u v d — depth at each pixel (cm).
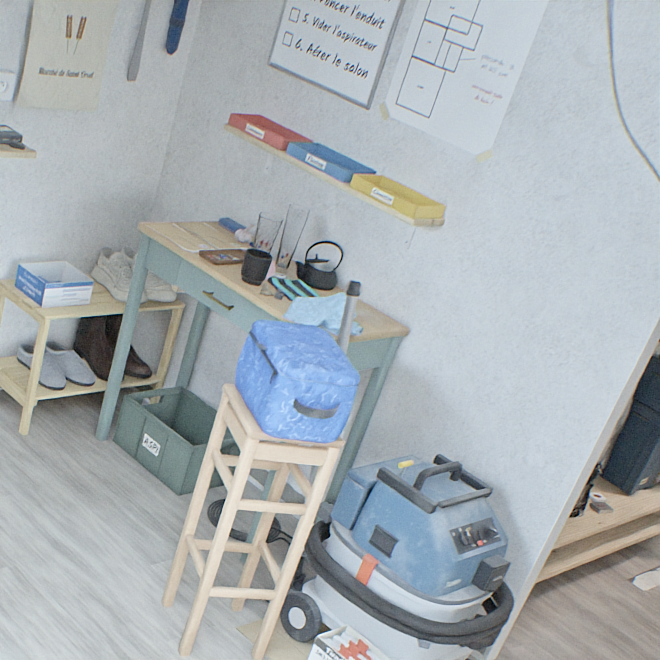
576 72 287.5
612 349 294.0
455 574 295.9
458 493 306.3
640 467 398.2
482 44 305.6
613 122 282.7
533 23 293.6
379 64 330.3
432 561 293.1
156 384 425.4
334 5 338.7
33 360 382.1
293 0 349.9
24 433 395.4
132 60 370.1
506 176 307.6
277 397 266.5
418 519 296.2
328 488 378.0
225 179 387.3
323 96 349.3
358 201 346.6
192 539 313.7
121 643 310.8
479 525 303.5
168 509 376.6
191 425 412.8
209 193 394.4
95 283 409.4
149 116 393.6
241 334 395.4
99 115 380.1
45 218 389.9
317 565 315.2
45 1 338.3
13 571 327.1
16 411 409.4
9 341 410.6
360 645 306.7
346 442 360.8
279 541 376.0
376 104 335.1
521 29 296.4
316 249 362.7
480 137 311.2
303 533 295.6
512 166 305.7
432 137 322.8
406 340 342.8
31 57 345.8
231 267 348.1
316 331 284.3
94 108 371.3
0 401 413.0
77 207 396.0
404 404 347.8
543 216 301.6
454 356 330.9
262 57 364.8
